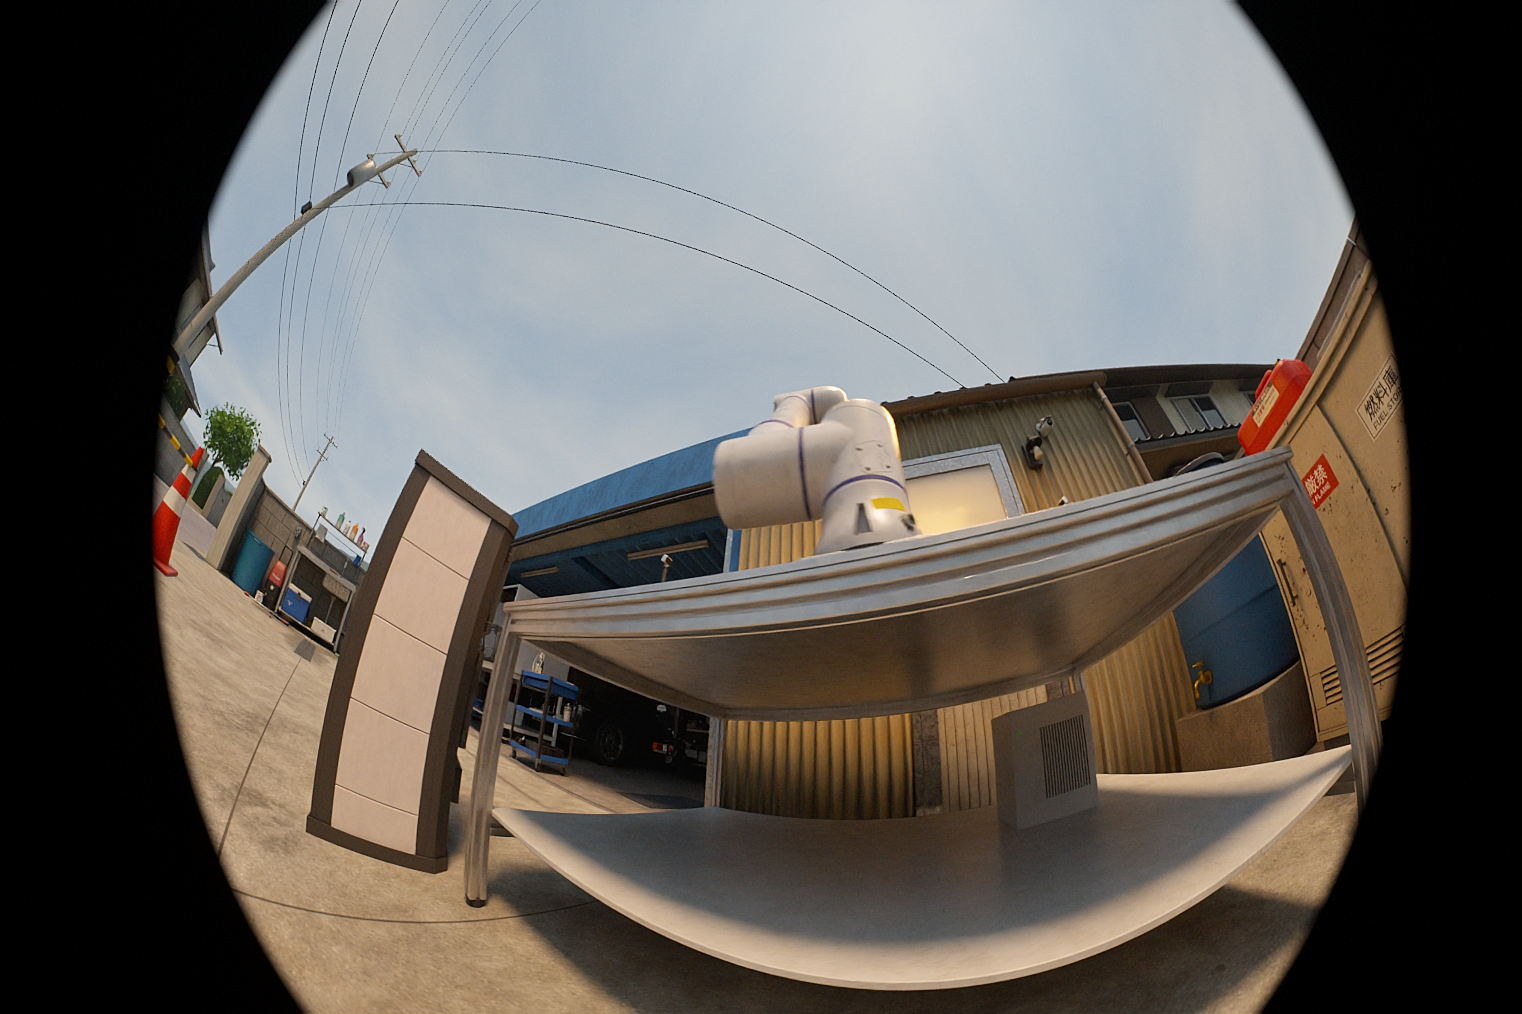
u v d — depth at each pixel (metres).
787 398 1.101
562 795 1.750
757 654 0.760
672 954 0.496
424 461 0.639
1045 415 1.928
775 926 0.367
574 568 4.615
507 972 0.240
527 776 1.879
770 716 1.586
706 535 3.843
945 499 1.948
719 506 0.623
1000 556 0.368
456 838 0.578
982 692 1.266
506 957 0.273
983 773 1.218
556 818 0.657
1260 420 0.389
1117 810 0.448
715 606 0.494
